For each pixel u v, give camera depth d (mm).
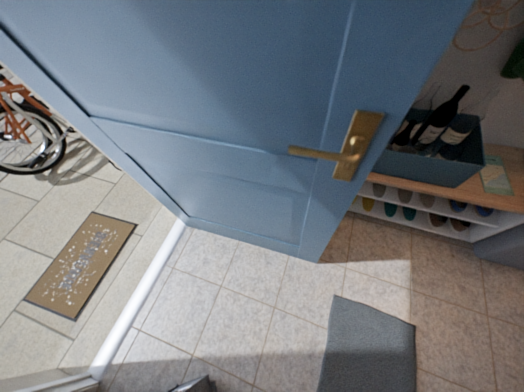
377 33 264
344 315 1147
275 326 1162
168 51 371
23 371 1167
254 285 1266
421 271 1239
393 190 1214
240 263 1333
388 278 1233
